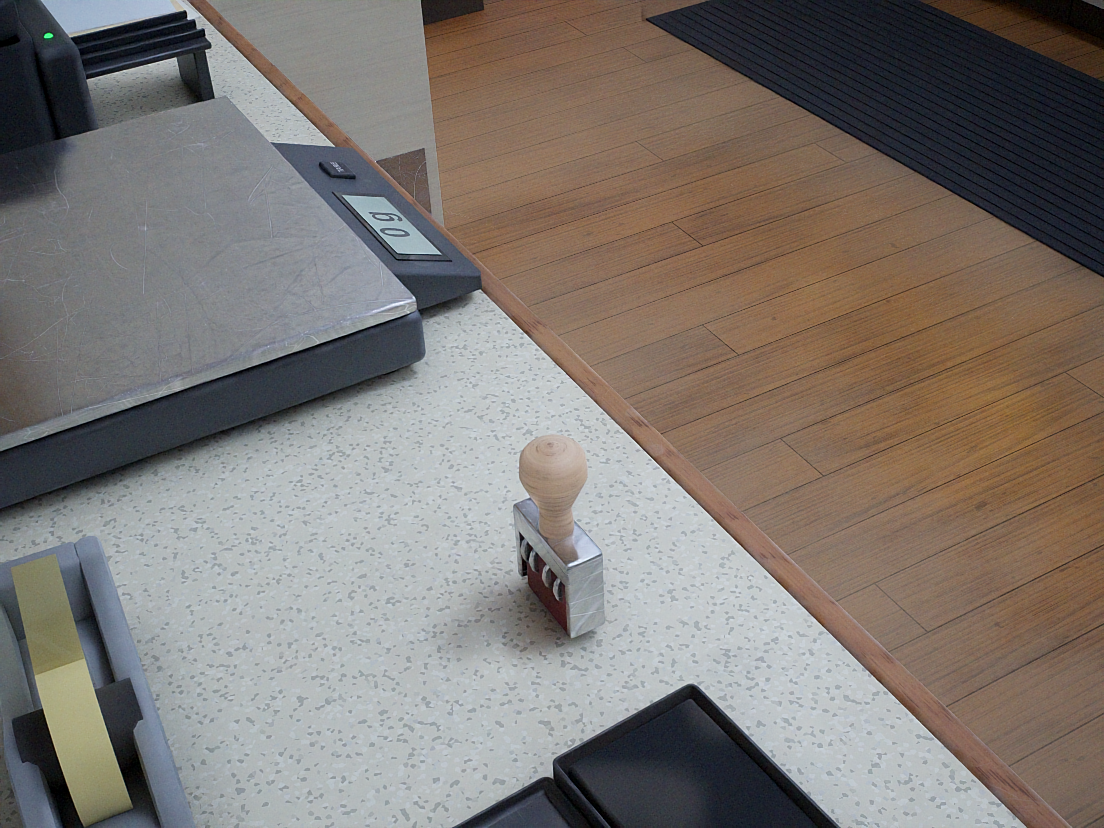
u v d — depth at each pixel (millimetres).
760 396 2307
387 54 2321
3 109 996
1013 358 2356
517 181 2919
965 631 1882
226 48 1201
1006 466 2141
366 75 2324
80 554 626
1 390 725
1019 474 2125
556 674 631
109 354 747
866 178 2859
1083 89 3112
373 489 737
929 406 2265
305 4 2213
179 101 1122
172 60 1186
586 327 2487
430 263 853
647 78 3280
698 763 571
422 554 696
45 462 721
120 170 911
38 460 718
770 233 2709
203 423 756
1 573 619
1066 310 2458
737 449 2203
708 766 570
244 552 704
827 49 3345
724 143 3008
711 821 549
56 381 729
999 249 2625
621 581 675
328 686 632
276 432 779
